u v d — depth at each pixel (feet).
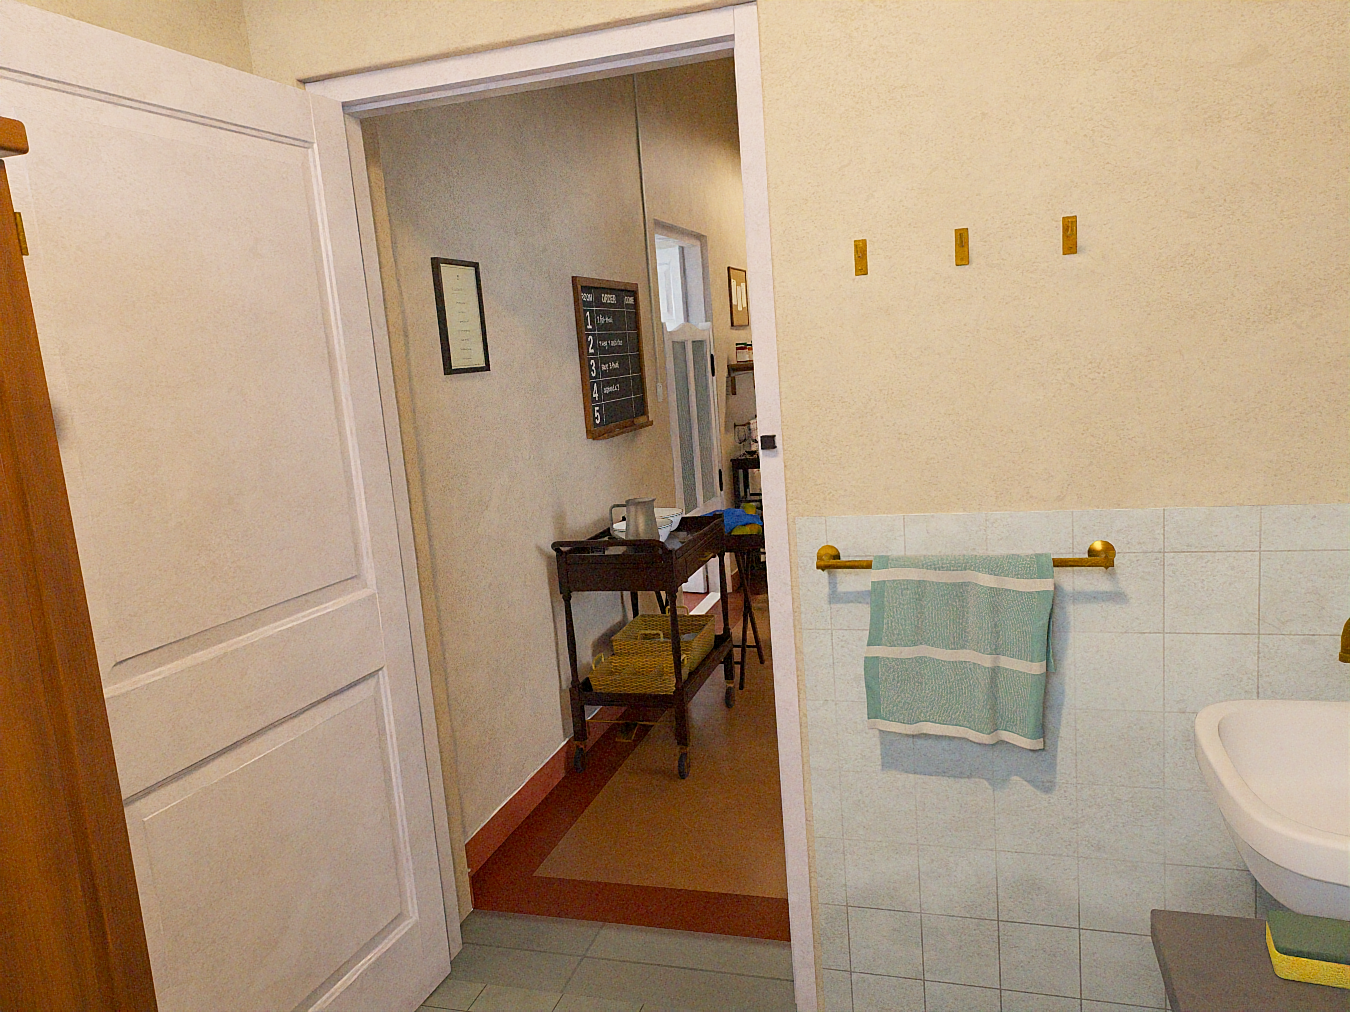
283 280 6.432
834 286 6.165
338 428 6.916
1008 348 5.938
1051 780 6.303
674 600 11.102
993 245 5.860
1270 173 5.402
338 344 6.925
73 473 5.083
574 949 8.299
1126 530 5.907
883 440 6.248
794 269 6.217
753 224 6.337
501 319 10.570
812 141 6.049
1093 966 6.442
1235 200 5.470
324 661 6.727
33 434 3.958
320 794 6.689
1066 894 6.407
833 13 5.887
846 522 6.383
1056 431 5.944
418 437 8.961
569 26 6.354
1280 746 5.428
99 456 5.199
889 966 6.855
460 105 9.861
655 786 11.253
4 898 3.816
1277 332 5.525
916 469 6.221
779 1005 7.406
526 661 10.930
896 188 5.959
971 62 5.722
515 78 6.756
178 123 5.731
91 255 5.177
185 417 5.704
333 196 6.874
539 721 11.207
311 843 6.607
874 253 6.061
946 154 5.846
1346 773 5.303
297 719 6.533
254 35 7.005
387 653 7.347
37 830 3.948
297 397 6.531
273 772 6.298
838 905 6.884
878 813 6.678
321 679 6.698
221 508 5.935
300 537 6.539
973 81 5.736
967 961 6.684
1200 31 5.379
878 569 6.074
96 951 4.216
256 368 6.206
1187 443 5.753
